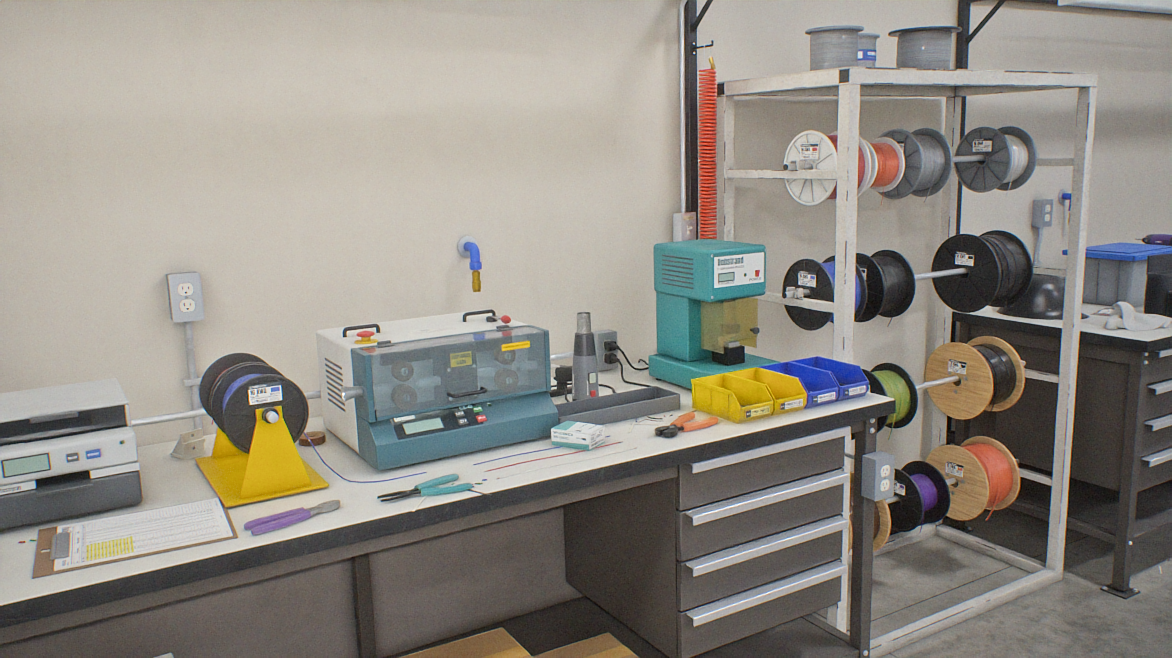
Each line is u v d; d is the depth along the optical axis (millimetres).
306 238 2415
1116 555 3254
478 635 2272
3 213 2069
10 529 1747
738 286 2528
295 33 2329
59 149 2106
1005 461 3310
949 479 3303
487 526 2712
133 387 2256
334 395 2200
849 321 2623
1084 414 3334
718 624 2290
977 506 3247
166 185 2229
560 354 2775
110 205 2174
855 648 2581
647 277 2983
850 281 2602
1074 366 3220
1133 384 3133
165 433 2308
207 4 2217
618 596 2462
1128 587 3268
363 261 2501
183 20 2196
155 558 1601
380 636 2588
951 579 3405
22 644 2132
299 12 2326
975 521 3912
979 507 3241
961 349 3213
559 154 2757
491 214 2673
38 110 2074
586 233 2844
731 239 3021
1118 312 3279
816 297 2794
